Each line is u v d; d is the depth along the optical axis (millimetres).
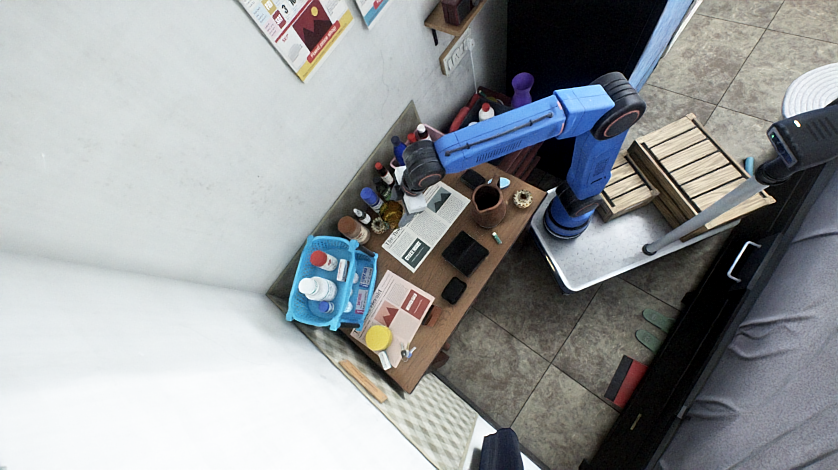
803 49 1756
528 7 1094
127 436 411
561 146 1638
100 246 664
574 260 1504
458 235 1162
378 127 1168
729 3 1950
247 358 736
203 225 823
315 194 1092
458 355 1777
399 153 1182
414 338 1139
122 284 680
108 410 425
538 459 1522
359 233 1221
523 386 1645
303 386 784
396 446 817
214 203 815
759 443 847
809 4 1818
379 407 932
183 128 670
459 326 1822
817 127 535
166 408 484
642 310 1601
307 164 992
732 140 1718
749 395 894
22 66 464
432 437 988
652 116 1875
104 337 527
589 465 1397
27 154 514
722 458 865
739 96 1775
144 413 454
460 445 1075
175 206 742
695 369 1125
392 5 929
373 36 934
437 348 1107
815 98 1658
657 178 1380
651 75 1950
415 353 1122
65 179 566
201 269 888
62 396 404
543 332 1694
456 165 693
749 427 866
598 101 678
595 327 1635
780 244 1134
